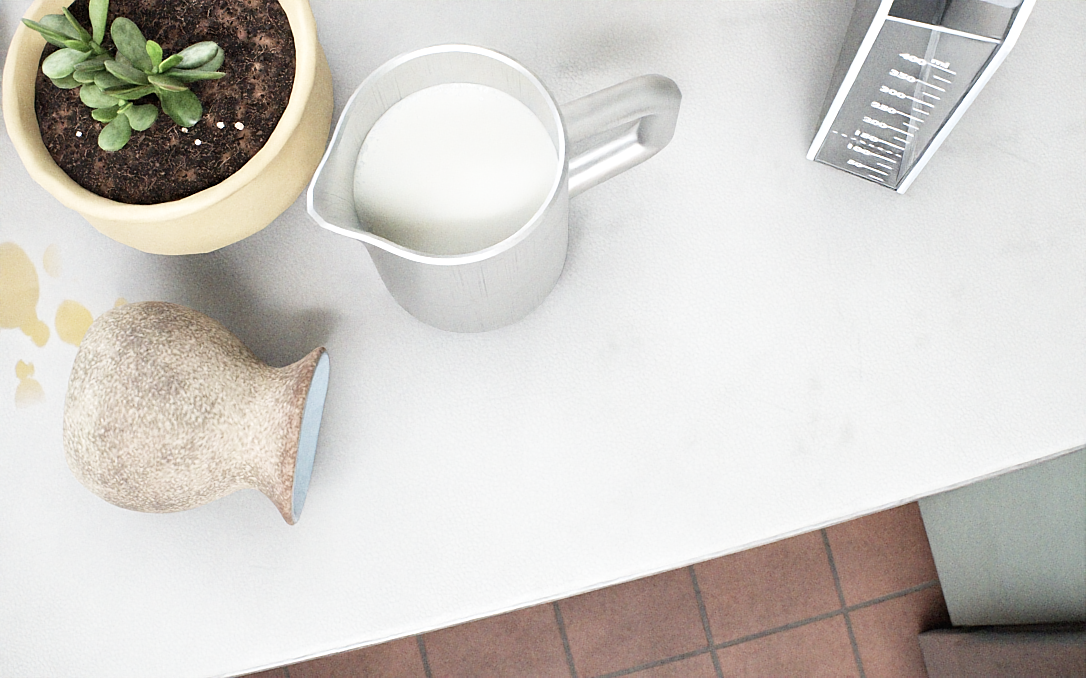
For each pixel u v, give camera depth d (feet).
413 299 1.508
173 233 1.496
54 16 1.415
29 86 1.468
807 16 1.732
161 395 1.373
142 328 1.406
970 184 1.675
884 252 1.655
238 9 1.494
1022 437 1.598
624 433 1.606
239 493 1.592
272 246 1.664
